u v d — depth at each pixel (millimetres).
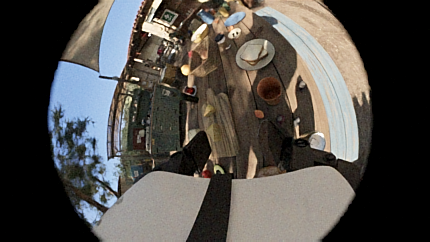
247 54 345
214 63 497
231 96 441
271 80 231
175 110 2295
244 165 354
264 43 293
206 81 597
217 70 529
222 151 428
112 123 2416
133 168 1407
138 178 52
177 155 69
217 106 479
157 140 1813
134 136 1751
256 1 753
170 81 2583
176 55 4041
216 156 451
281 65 260
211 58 472
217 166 420
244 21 374
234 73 435
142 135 1707
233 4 439
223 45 442
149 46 6459
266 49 296
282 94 267
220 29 548
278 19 375
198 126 617
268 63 284
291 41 365
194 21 738
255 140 336
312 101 181
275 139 60
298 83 217
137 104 1867
